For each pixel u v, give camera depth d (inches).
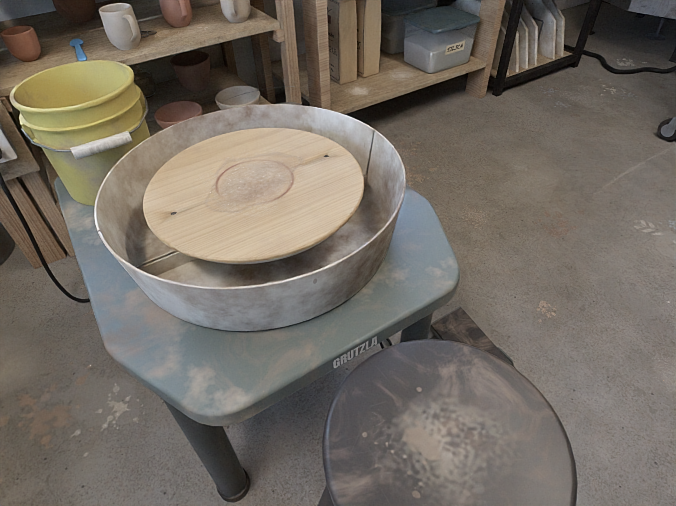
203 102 62.81
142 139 31.31
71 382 41.05
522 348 42.16
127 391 40.25
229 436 37.07
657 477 33.76
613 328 43.42
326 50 56.26
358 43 67.84
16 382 41.21
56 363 42.54
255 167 27.85
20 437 37.50
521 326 43.93
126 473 35.20
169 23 49.69
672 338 42.40
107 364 42.30
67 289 49.22
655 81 80.84
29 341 44.44
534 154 65.19
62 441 37.16
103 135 28.55
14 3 54.59
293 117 32.93
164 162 31.13
